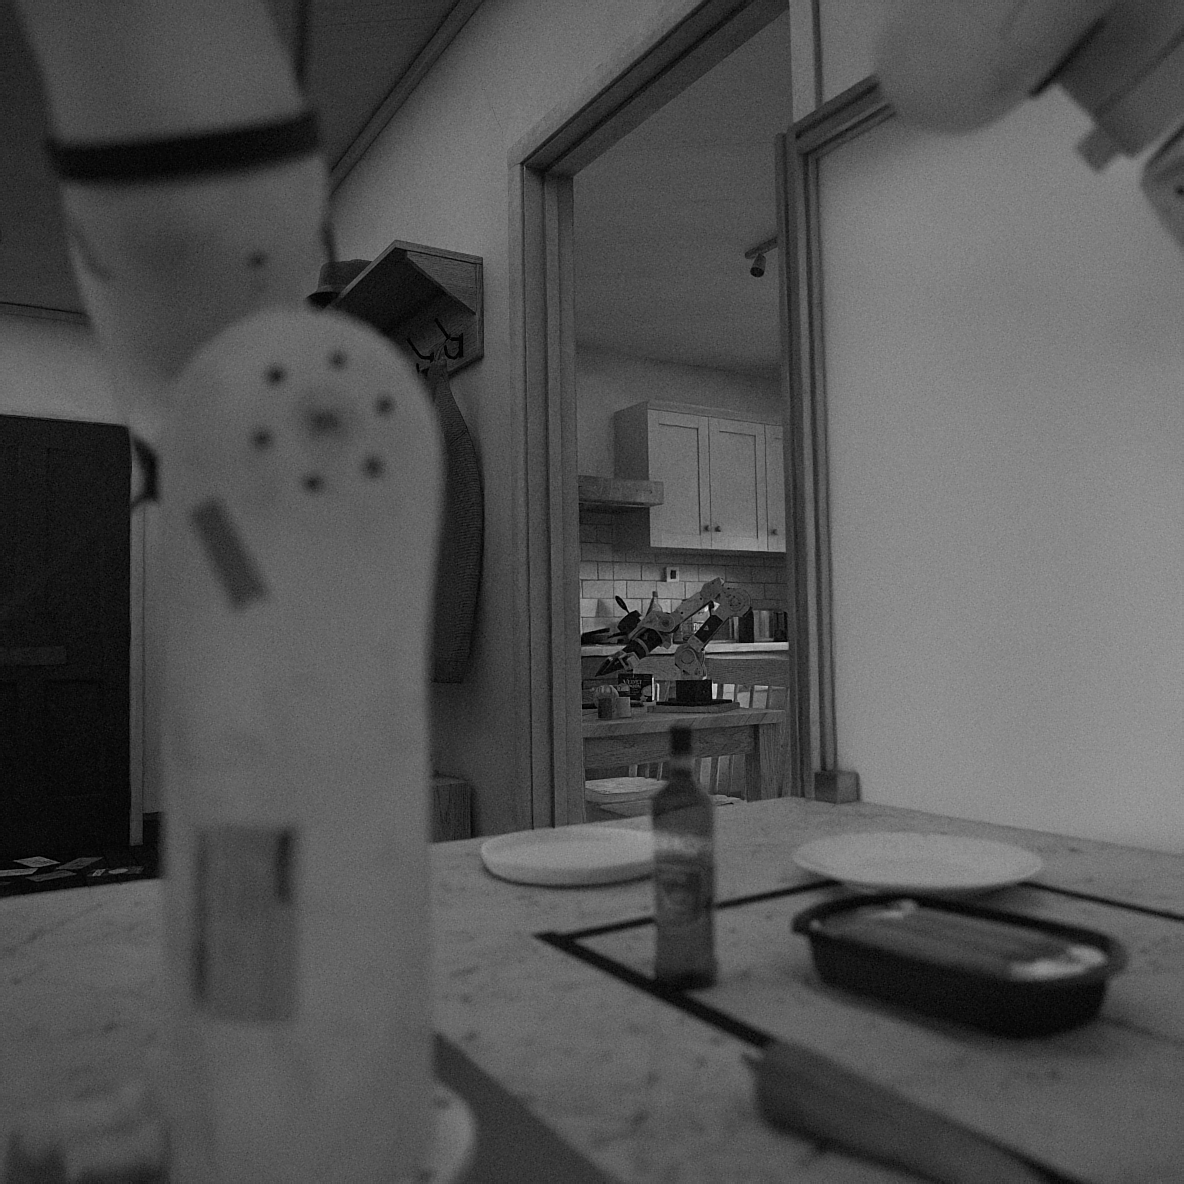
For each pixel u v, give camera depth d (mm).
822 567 1275
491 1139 381
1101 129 487
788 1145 404
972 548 1096
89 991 596
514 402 2163
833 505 1277
